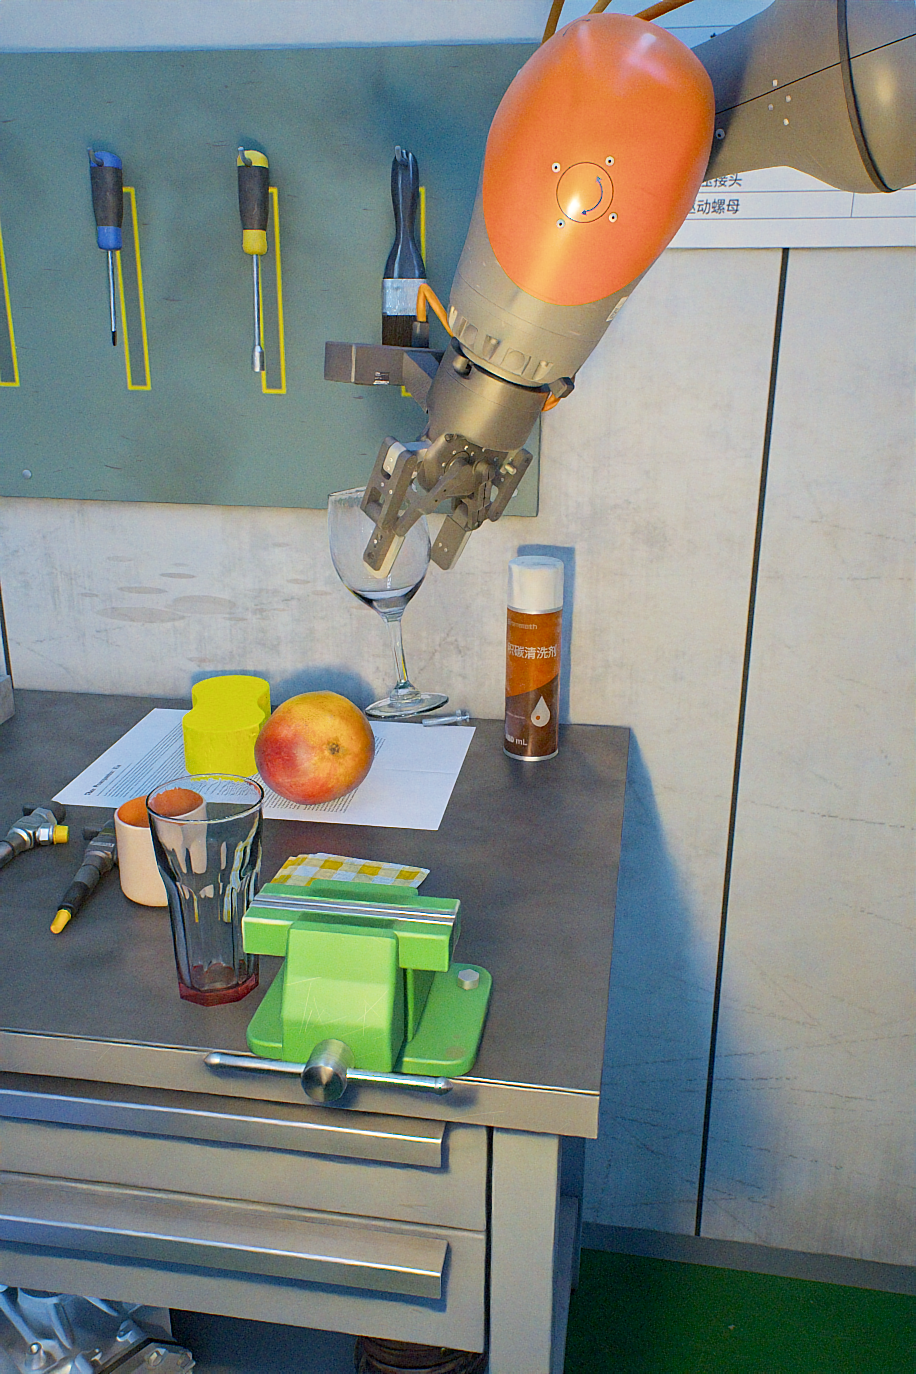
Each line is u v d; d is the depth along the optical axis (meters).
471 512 0.880
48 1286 1.045
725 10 1.253
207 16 1.342
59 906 1.053
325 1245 0.951
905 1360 1.637
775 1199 1.725
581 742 1.460
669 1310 1.707
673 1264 1.784
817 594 1.436
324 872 1.133
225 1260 0.956
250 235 1.339
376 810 1.272
